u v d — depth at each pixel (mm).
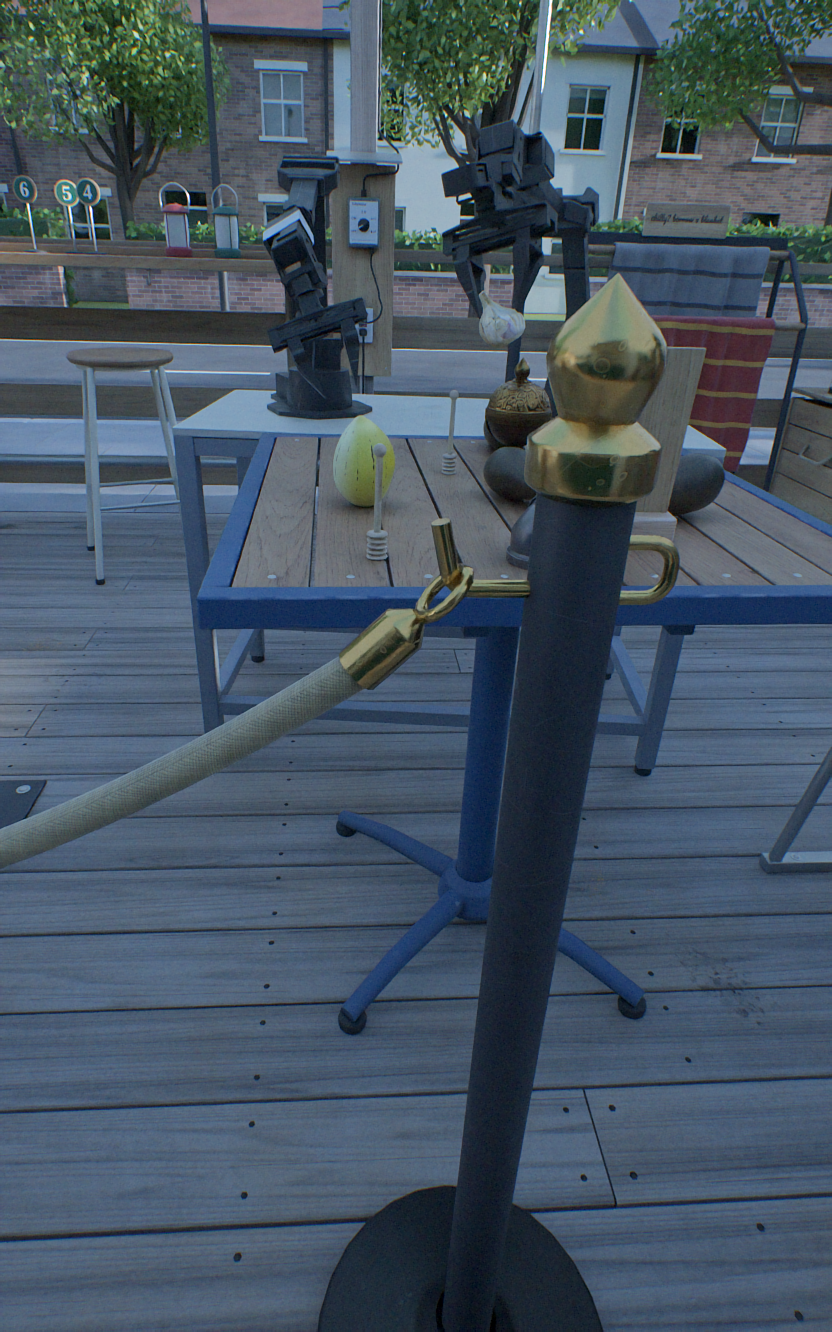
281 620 651
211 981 1165
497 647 1046
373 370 2846
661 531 784
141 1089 1010
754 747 1787
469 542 786
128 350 2514
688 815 1555
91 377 2344
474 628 698
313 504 896
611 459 325
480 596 380
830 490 2875
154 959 1198
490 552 761
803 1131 985
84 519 3191
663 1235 874
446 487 981
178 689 1951
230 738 403
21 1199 888
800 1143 972
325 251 1409
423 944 1171
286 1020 1108
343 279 2698
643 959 1225
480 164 892
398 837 1370
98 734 1758
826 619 694
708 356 2746
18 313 2860
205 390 3027
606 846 1464
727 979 1195
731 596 676
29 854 429
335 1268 819
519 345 2580
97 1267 831
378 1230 847
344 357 2819
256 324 2928
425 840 1464
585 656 377
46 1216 873
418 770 1667
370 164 2545
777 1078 1055
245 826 1486
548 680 386
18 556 2778
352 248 2655
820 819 1555
